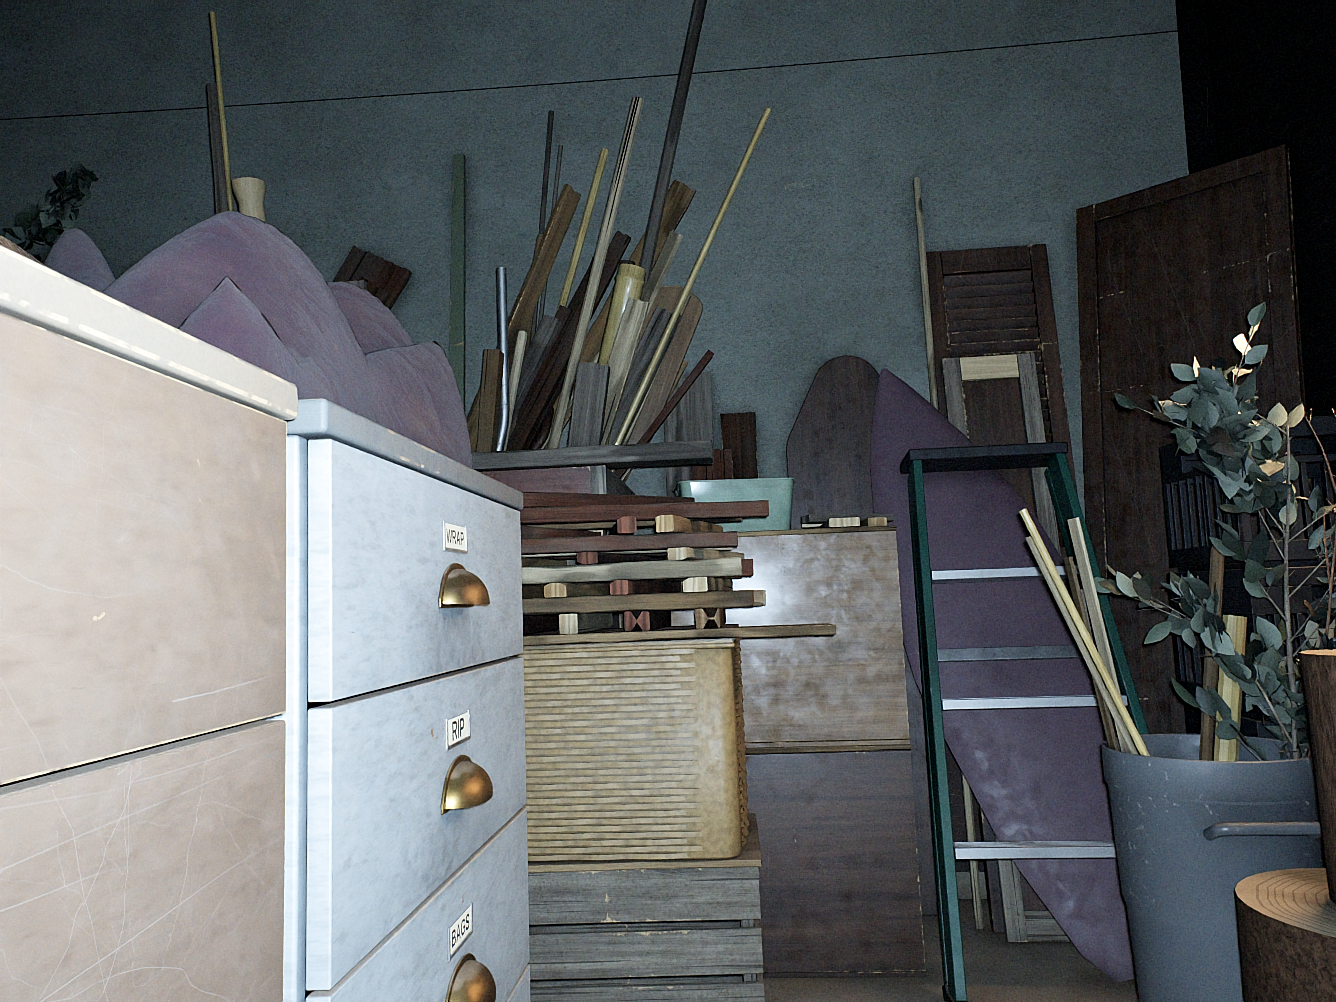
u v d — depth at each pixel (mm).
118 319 426
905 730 2197
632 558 1979
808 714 2217
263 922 530
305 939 618
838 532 2252
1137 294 2653
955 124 2889
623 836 1725
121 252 3046
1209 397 1652
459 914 873
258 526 542
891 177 2888
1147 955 1565
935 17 2924
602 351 2400
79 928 389
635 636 1763
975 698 2186
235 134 3055
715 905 1705
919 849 2572
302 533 636
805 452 2785
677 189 2840
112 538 418
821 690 2219
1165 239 2626
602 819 1736
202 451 489
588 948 1706
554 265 2940
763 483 2830
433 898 806
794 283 2879
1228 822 1436
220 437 507
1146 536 2540
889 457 2645
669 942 1702
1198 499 2049
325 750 623
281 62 3066
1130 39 2874
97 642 405
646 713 1742
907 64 2917
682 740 1736
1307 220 2408
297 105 3049
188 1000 460
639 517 1854
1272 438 1686
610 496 1952
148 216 3050
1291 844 1467
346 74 3047
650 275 2454
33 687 369
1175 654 2171
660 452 2182
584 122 2975
